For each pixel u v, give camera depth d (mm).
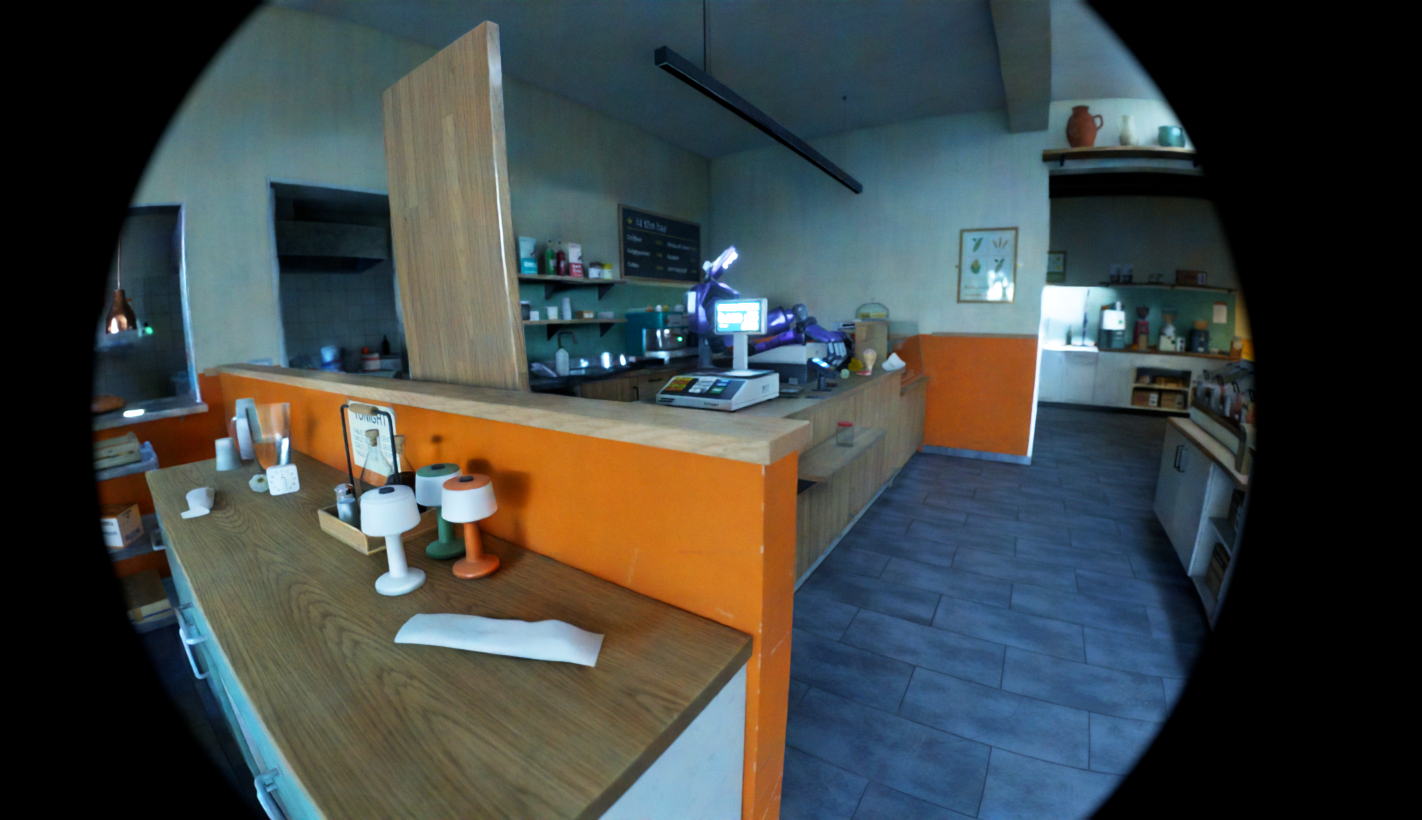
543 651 558
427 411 991
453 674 536
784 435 577
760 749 650
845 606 2225
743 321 2240
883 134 4461
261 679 500
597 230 4281
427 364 1186
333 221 5950
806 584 2428
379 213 6317
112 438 1756
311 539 882
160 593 1770
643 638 606
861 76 3499
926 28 2780
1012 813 1138
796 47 3113
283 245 4778
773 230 5253
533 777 405
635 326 4520
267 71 2198
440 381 1166
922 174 4334
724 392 1974
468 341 1064
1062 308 6906
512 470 851
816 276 5068
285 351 2554
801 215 5053
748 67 3410
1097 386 6345
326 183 2546
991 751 1366
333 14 2375
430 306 1127
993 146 3957
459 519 721
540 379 3411
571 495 771
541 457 799
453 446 952
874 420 3091
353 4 2323
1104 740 1310
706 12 2716
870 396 2960
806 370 2723
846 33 2911
